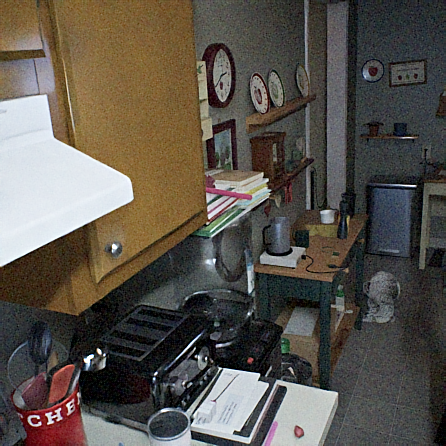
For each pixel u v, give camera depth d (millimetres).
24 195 656
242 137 2322
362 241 2988
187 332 1377
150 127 1061
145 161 1054
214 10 1977
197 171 1263
